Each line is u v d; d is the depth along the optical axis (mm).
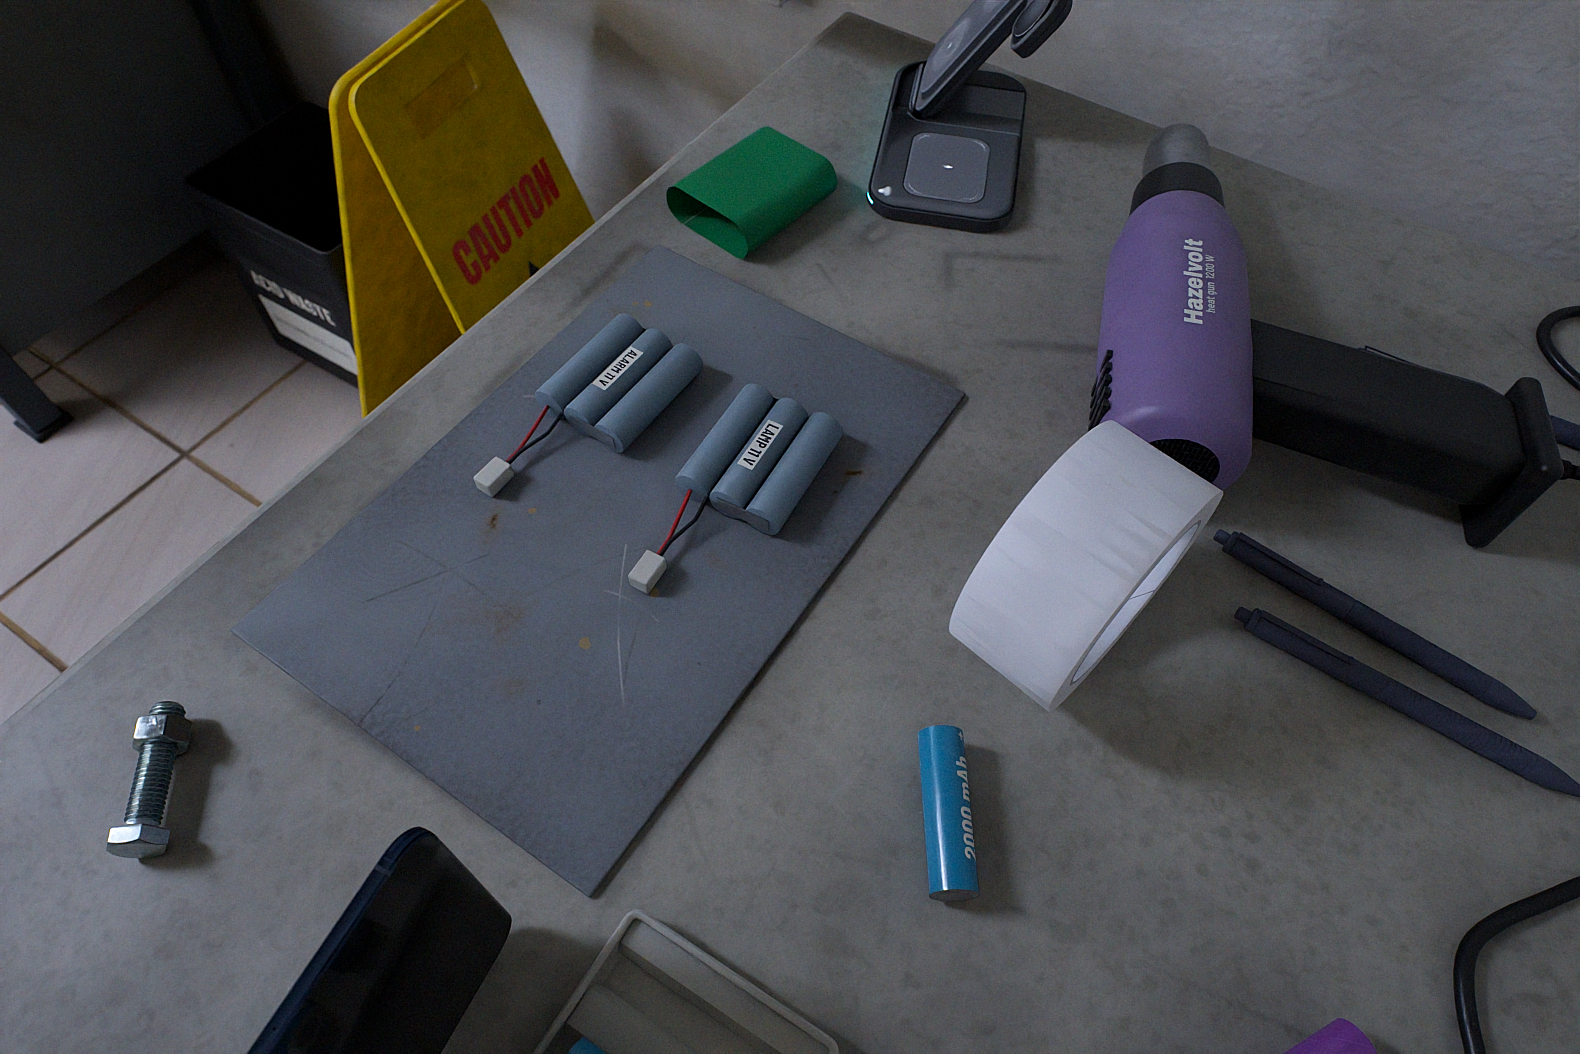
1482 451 431
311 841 380
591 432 479
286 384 1503
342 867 375
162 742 386
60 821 382
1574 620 446
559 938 362
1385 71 687
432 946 300
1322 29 691
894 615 440
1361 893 377
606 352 498
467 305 1067
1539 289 566
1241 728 414
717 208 552
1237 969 361
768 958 360
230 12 1374
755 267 563
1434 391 449
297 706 410
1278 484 485
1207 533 468
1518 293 564
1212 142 790
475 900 318
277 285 1371
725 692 414
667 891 372
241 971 354
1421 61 671
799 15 923
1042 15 517
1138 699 420
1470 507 465
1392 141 716
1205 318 448
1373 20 670
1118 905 373
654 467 479
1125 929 368
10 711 1204
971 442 495
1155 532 339
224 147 1506
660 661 422
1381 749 410
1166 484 352
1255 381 452
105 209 1401
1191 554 461
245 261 1370
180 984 351
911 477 482
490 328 532
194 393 1489
